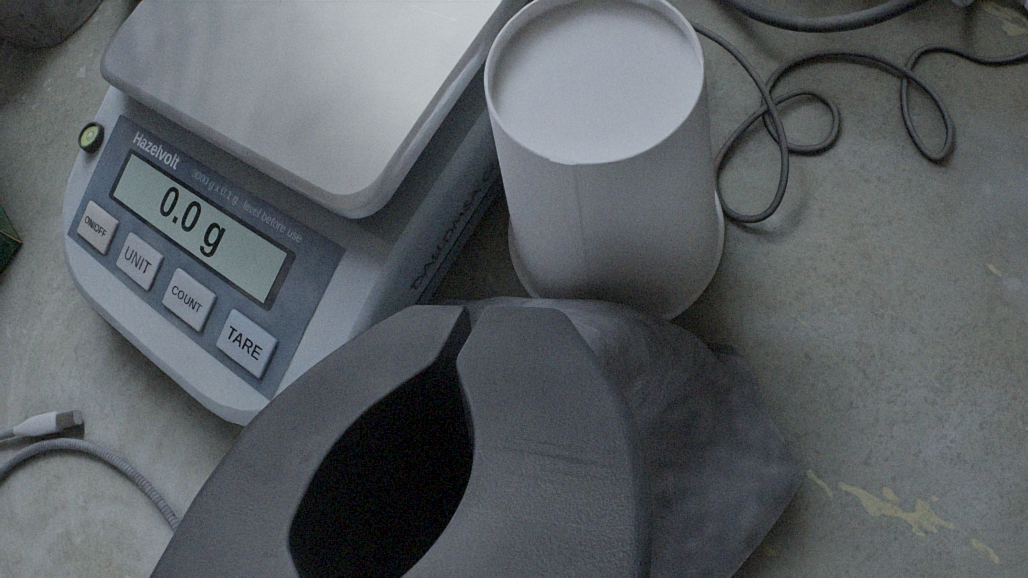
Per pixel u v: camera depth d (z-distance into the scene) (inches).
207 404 10.56
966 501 8.96
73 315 13.53
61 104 15.74
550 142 7.45
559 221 8.24
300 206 10.36
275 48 10.36
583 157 7.31
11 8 15.53
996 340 9.55
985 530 8.74
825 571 9.18
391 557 4.87
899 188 10.65
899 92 11.14
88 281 11.76
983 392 9.37
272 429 4.15
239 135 9.97
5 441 13.01
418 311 5.61
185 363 10.74
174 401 12.33
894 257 10.34
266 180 10.63
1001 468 8.95
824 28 10.39
